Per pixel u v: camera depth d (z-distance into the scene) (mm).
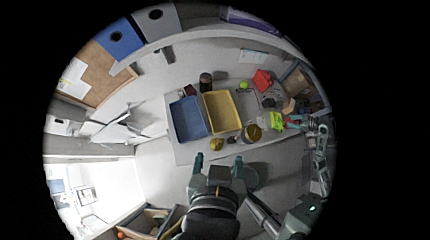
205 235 57
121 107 514
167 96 537
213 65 363
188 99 495
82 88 171
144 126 978
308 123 156
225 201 82
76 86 131
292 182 1002
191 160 482
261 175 1185
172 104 503
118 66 106
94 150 751
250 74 417
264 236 836
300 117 215
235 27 63
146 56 234
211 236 55
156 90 490
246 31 58
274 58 210
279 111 399
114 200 1682
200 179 128
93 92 247
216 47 241
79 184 2062
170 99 531
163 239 61
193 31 76
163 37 86
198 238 52
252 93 442
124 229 613
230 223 60
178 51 253
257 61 285
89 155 661
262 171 1187
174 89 529
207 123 481
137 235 561
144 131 1128
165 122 1040
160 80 416
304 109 285
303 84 189
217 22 72
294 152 1047
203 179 128
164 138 1506
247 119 443
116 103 450
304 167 930
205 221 66
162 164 1482
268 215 374
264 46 160
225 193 89
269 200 1097
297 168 997
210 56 299
